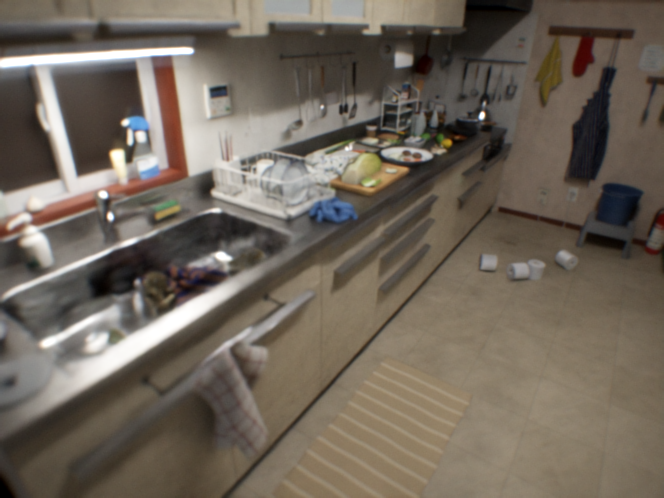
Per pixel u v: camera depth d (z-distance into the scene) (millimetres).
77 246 1328
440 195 2410
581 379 2009
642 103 2937
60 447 834
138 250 1390
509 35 3244
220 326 1145
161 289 1269
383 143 2413
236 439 1159
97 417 891
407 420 1786
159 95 1526
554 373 2044
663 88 2836
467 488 1523
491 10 3214
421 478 1549
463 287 2714
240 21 1241
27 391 793
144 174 1515
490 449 1668
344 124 2497
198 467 1236
